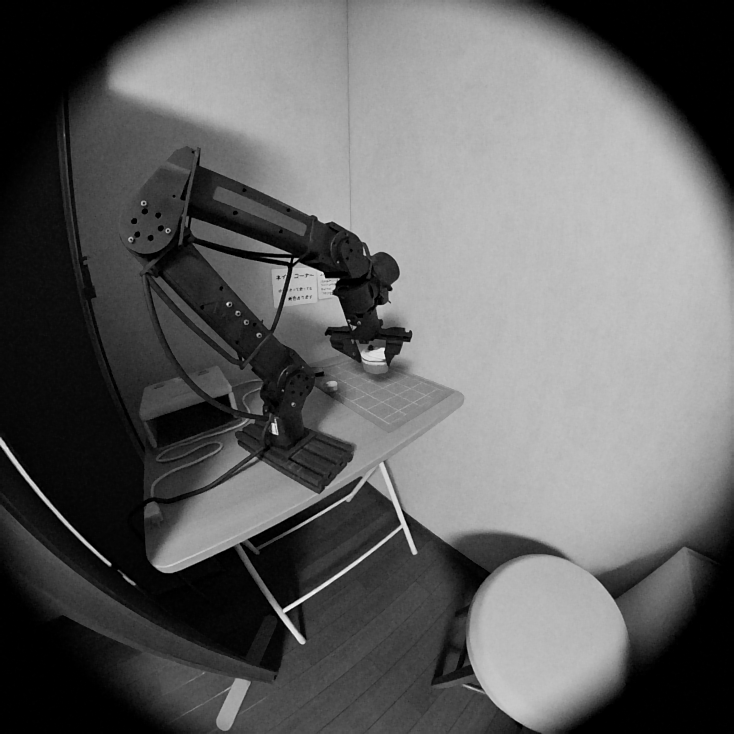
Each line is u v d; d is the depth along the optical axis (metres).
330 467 0.341
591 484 0.387
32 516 0.129
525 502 0.529
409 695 0.372
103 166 0.282
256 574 0.514
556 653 0.211
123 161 0.304
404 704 0.351
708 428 0.200
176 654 0.180
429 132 0.440
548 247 0.363
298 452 0.369
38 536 0.094
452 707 0.329
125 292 0.411
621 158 0.207
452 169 0.444
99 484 0.396
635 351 0.288
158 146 0.337
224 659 0.254
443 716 0.312
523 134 0.304
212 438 0.437
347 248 0.321
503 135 0.332
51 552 0.094
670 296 0.223
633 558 0.306
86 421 0.358
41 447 0.297
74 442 0.346
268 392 0.385
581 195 0.281
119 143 0.282
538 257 0.384
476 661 0.244
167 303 0.202
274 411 0.341
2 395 0.231
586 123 0.220
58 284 0.265
